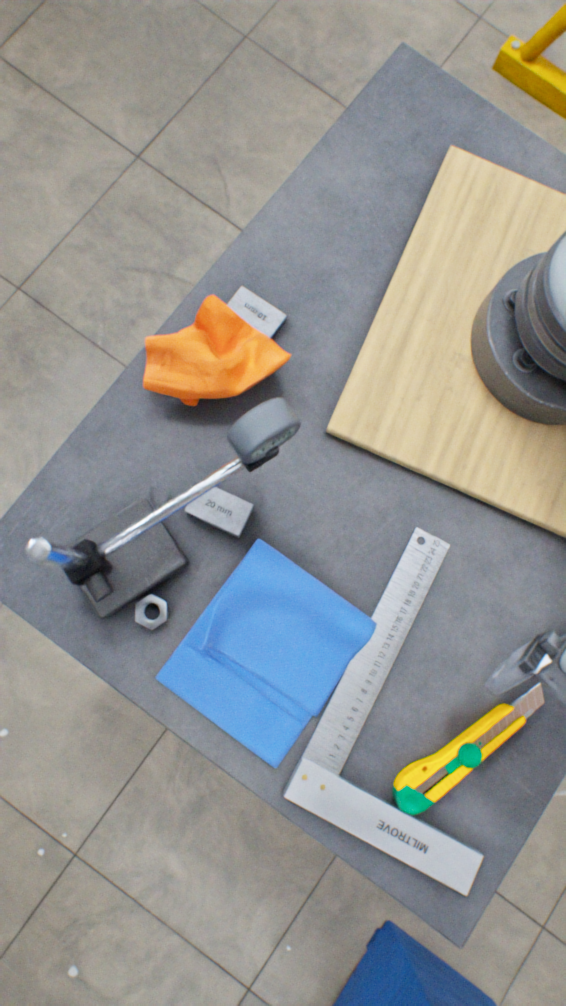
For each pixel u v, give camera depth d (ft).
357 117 2.192
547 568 1.991
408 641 1.925
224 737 1.843
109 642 1.861
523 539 2.000
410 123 2.203
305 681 1.869
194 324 2.015
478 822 1.858
